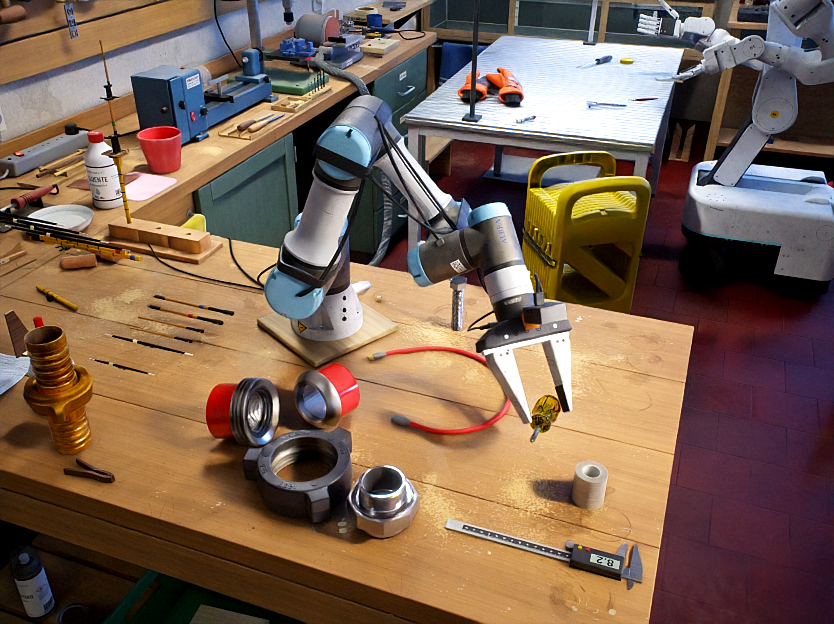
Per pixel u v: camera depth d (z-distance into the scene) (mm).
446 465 1127
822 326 3076
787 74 2979
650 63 3570
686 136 4693
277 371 1321
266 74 2625
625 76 3383
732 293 3292
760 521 2206
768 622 1928
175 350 1313
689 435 2515
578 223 2263
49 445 1161
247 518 1039
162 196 1960
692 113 4896
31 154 2076
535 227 2430
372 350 1376
